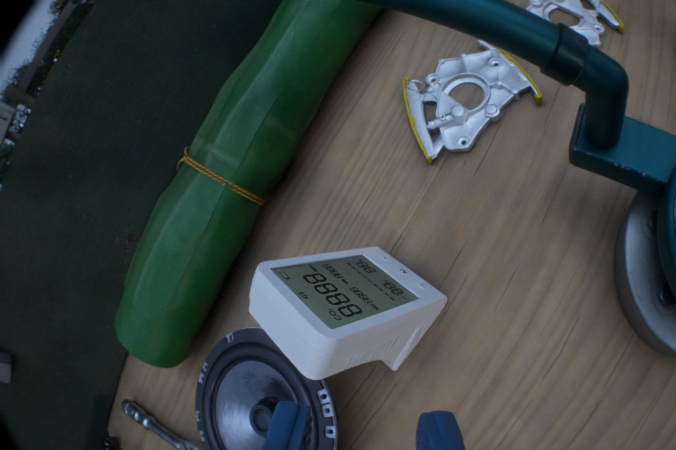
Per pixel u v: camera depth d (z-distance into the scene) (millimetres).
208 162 349
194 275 353
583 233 254
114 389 518
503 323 269
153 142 425
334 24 364
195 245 345
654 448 170
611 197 248
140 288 346
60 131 312
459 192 319
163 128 428
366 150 383
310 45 359
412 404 285
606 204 249
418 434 109
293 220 405
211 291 378
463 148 319
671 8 231
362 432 298
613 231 241
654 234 183
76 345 432
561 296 252
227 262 385
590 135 180
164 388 449
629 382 202
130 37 327
